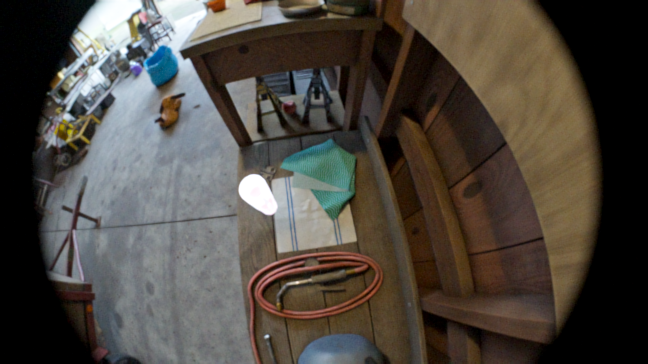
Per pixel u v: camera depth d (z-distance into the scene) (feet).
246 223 2.248
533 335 0.374
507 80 0.507
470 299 1.047
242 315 2.918
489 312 0.717
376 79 2.297
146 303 2.835
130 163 4.338
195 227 3.593
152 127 4.861
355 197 2.355
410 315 1.654
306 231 2.201
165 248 3.385
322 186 2.410
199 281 3.146
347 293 1.911
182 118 4.891
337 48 1.753
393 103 1.796
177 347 2.506
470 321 0.852
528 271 0.672
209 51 1.431
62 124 4.112
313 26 1.427
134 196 3.894
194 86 5.513
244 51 1.608
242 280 1.974
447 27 0.725
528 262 0.683
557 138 0.345
